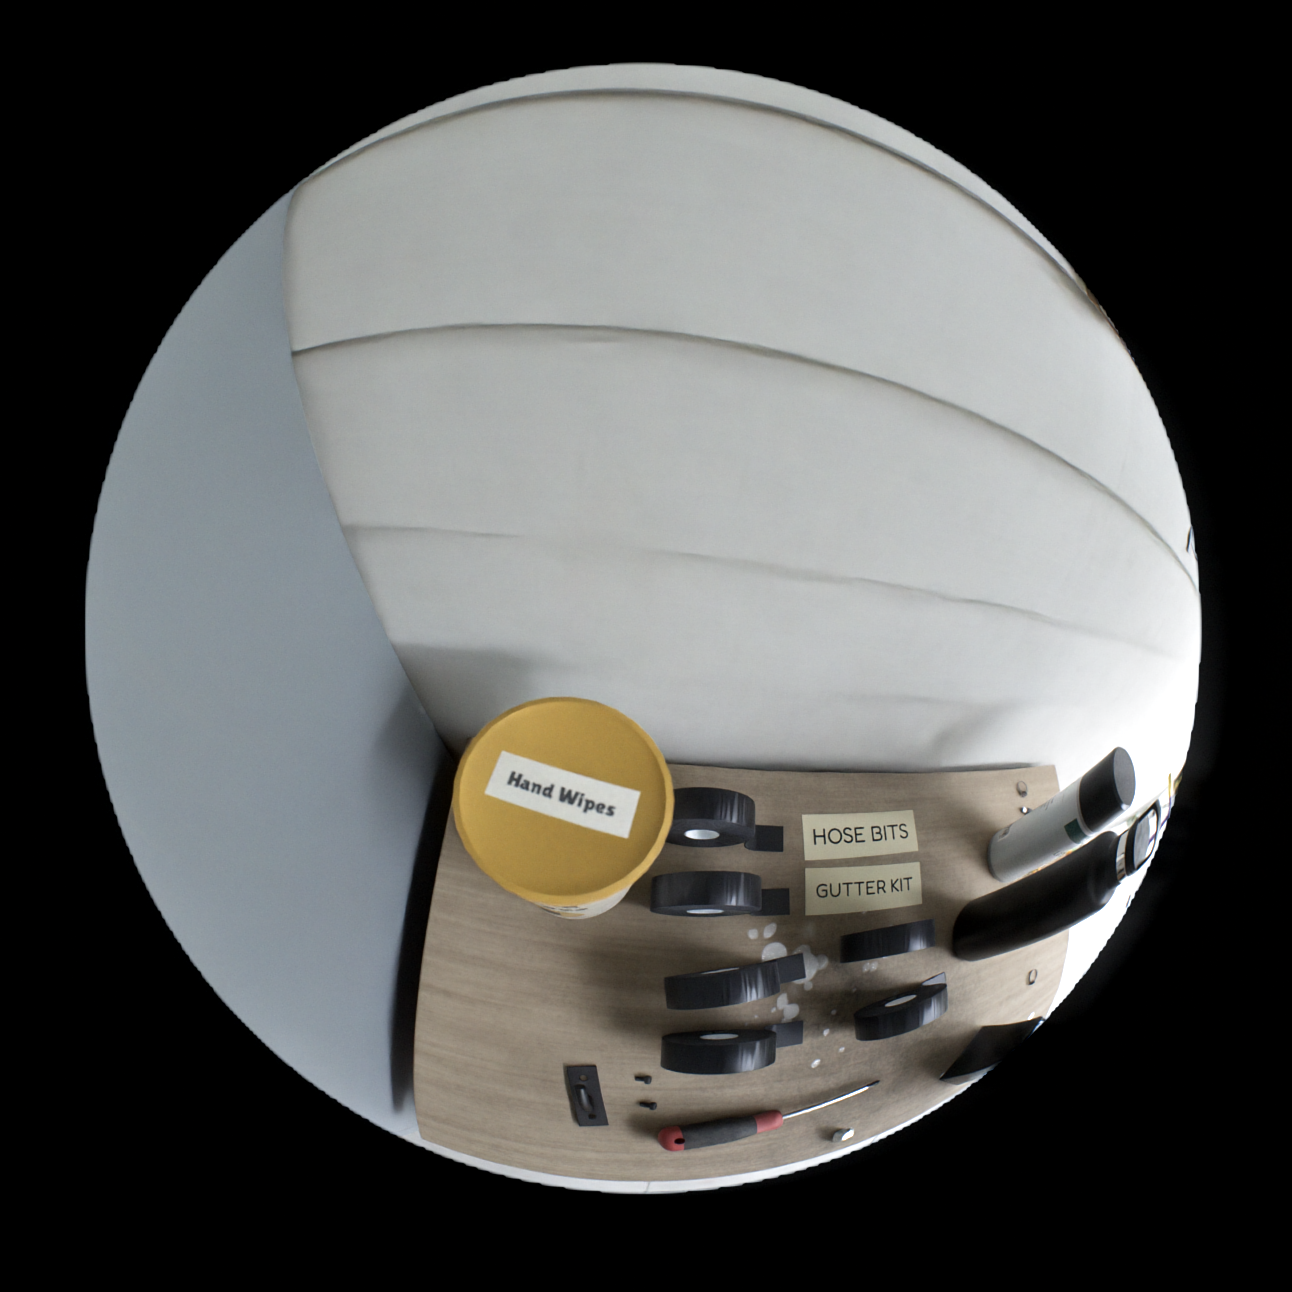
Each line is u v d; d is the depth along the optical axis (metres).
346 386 0.189
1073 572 0.233
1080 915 0.177
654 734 0.421
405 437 0.212
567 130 0.100
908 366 0.162
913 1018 0.228
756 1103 0.241
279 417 0.165
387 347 0.177
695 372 0.187
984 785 0.444
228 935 0.119
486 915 0.341
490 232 0.134
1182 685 0.331
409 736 0.377
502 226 0.133
